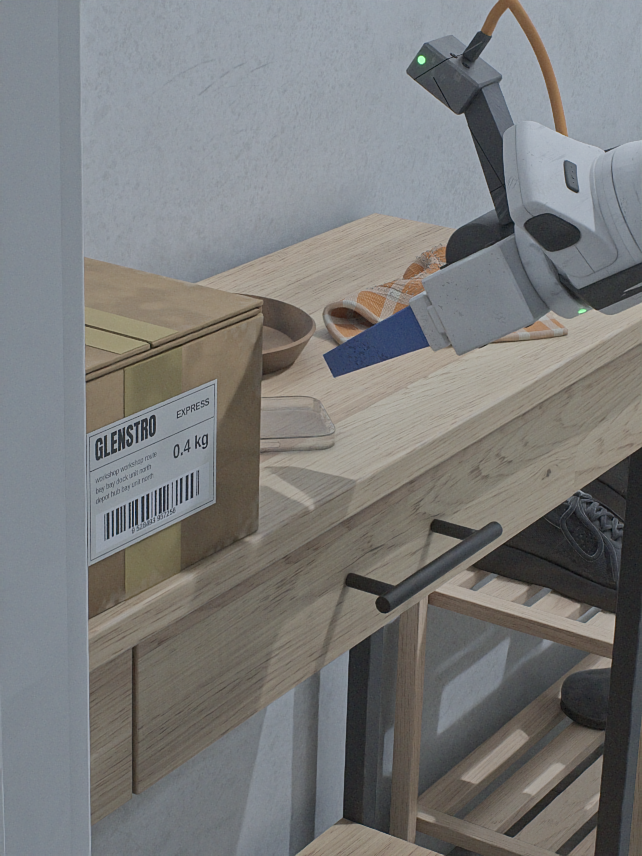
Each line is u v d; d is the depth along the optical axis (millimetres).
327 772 2115
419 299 1234
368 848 2042
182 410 1145
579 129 2281
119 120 1592
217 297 1190
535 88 2169
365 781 2067
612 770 1898
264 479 1311
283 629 1309
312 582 1327
